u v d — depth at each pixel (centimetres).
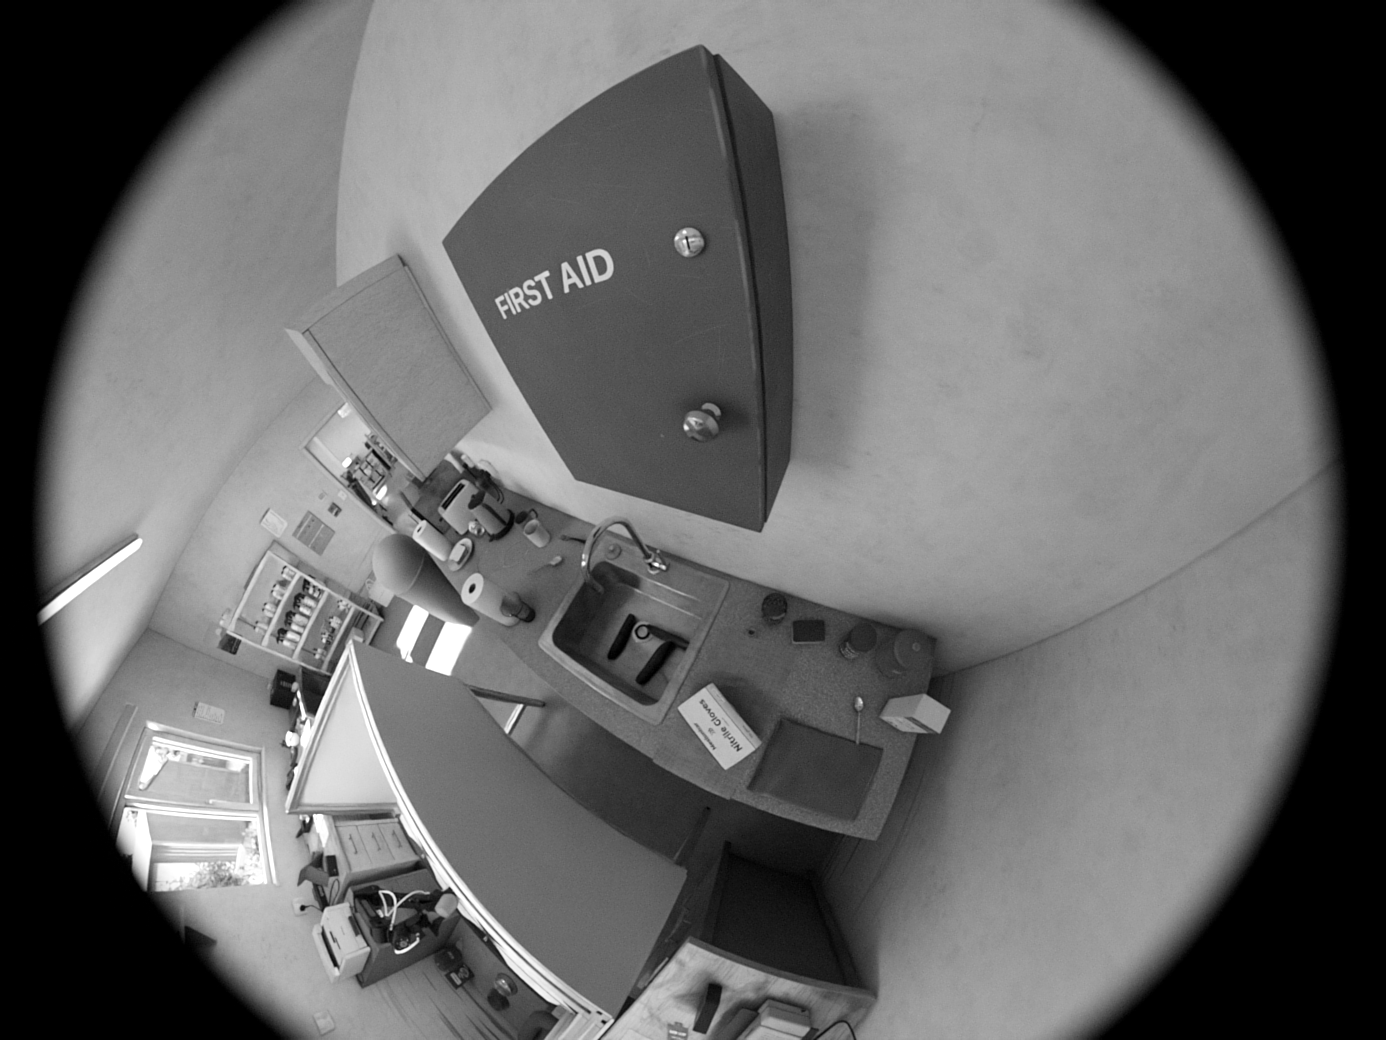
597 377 28.1
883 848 51.3
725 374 21.7
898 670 57.0
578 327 23.2
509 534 126.7
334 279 43.8
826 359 29.3
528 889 23.1
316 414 132.0
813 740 58.9
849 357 27.5
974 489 29.5
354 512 198.8
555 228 14.6
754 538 69.8
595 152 8.8
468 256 18.1
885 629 71.8
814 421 37.3
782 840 89.0
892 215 13.0
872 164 9.9
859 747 54.3
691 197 10.8
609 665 99.1
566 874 32.4
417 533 111.2
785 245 19.3
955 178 7.1
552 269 18.2
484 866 23.1
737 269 14.2
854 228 15.8
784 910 44.5
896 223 13.4
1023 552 29.7
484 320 26.3
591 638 106.7
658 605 110.5
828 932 30.8
